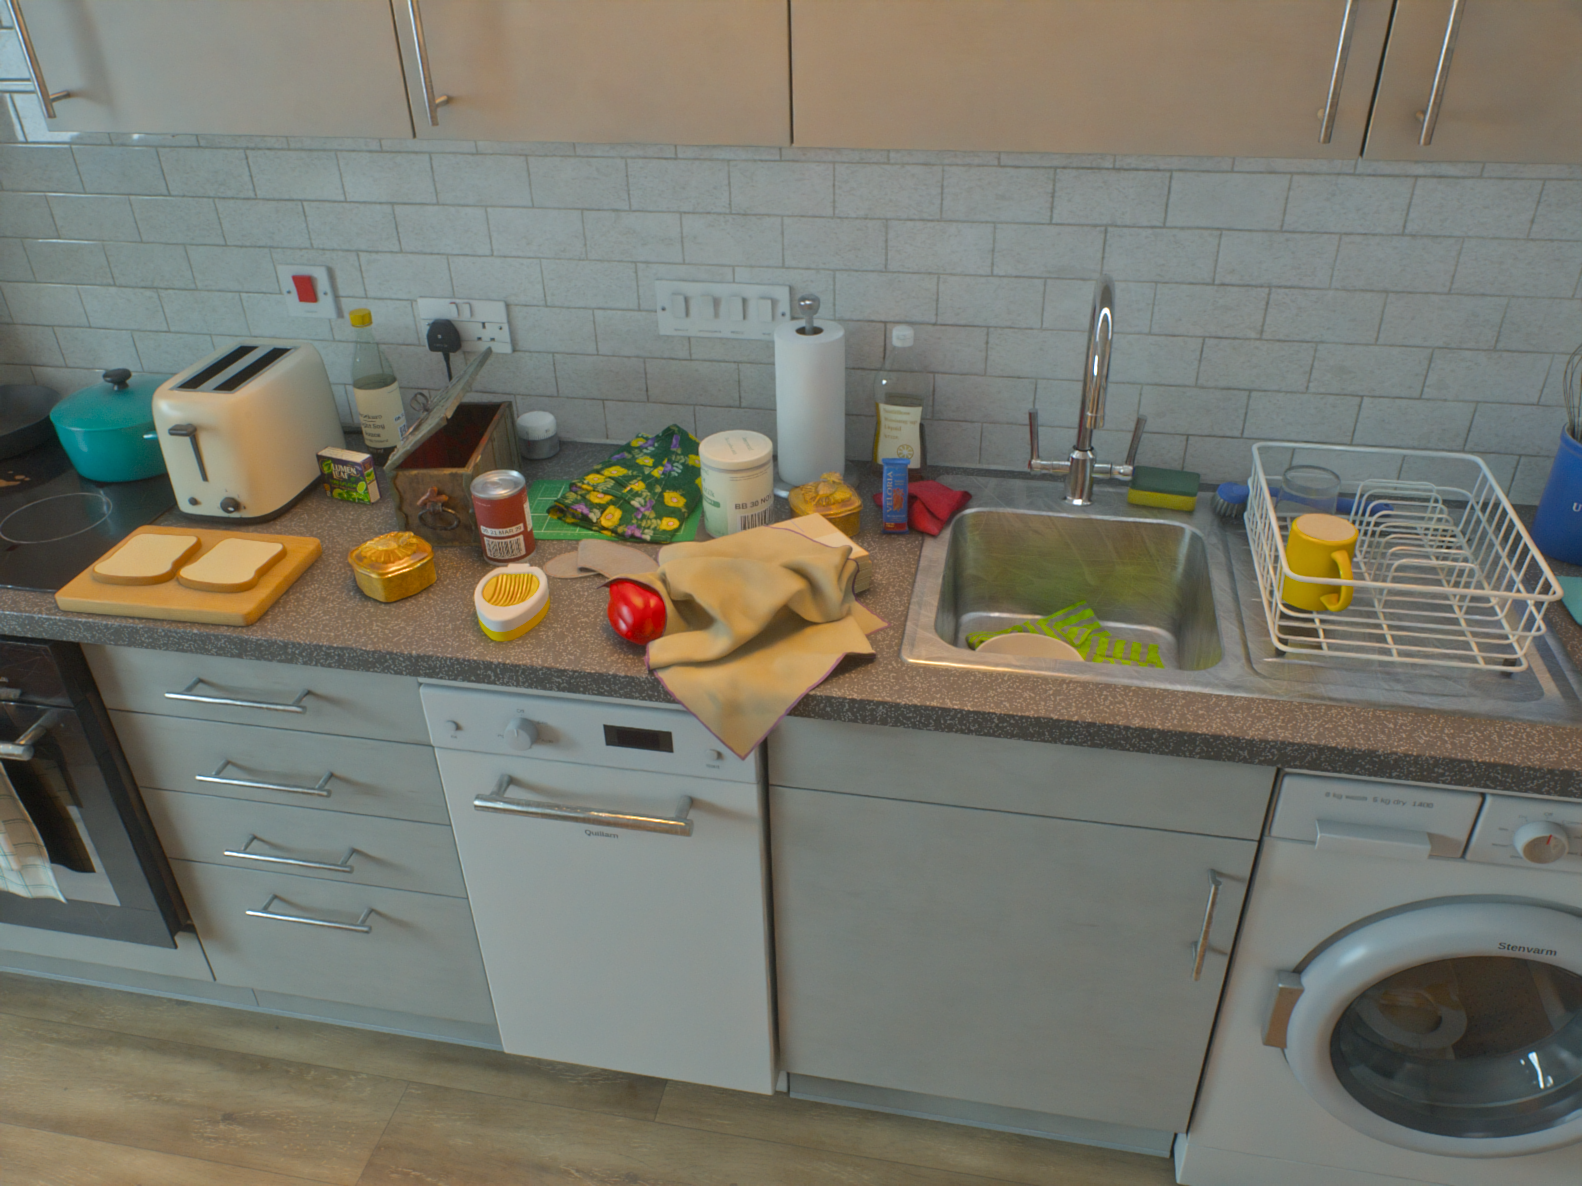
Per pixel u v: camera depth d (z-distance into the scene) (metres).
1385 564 1.501
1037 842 1.533
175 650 1.592
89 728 1.733
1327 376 1.723
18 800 1.773
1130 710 1.385
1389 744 1.325
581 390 1.966
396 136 1.464
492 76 1.404
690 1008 1.820
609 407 1.972
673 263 1.822
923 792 1.526
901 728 1.479
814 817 1.584
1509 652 1.468
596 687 1.485
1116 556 1.781
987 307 1.765
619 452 1.853
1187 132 1.294
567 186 1.790
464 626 1.560
